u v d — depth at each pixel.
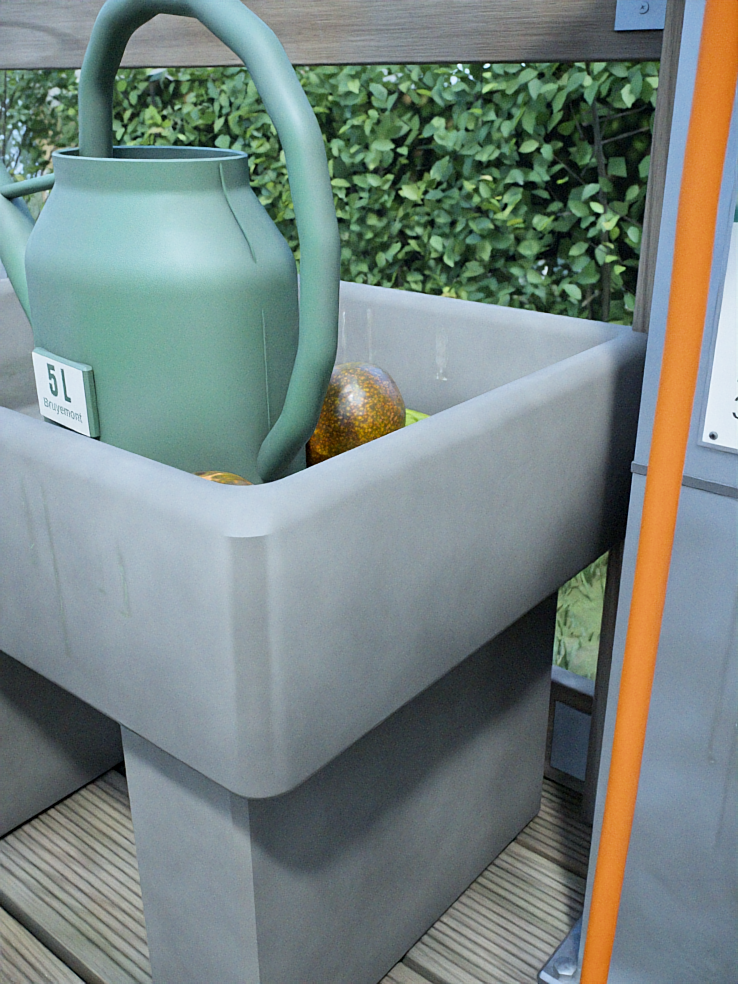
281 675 0.399
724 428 0.467
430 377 0.740
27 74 3.352
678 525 0.501
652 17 0.586
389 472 0.426
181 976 0.581
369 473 0.418
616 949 0.621
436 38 0.686
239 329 0.533
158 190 0.524
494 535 0.512
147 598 0.418
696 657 0.518
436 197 2.464
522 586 0.554
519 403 0.507
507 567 0.533
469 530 0.490
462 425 0.471
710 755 0.531
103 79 0.581
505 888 0.729
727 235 0.438
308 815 0.531
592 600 2.135
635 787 0.310
